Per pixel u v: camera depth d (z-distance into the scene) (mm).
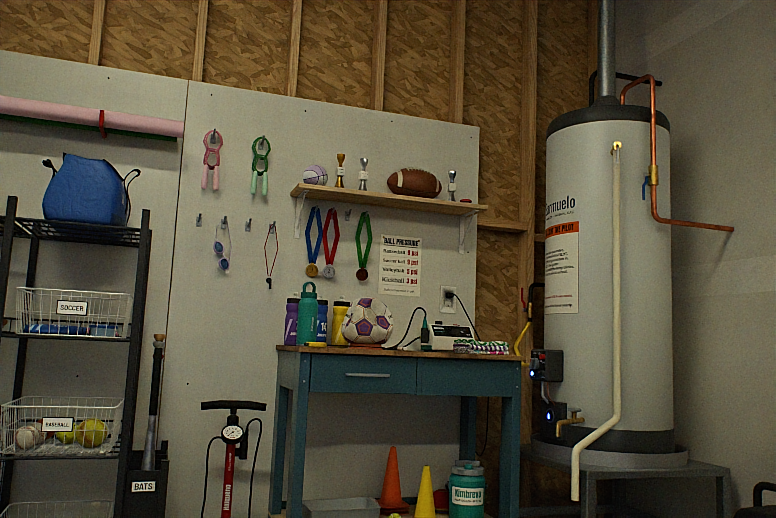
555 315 2775
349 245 2935
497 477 3149
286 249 2842
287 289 2824
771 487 2164
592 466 2488
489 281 3252
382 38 3114
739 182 2747
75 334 2191
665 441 2598
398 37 3242
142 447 2572
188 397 2647
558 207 2824
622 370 2580
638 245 2649
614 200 2606
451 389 2491
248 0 3018
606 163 2703
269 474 2714
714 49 2939
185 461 2617
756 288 2624
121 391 2571
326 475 2789
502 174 3344
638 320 2609
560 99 3509
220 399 2686
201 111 2792
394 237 3006
